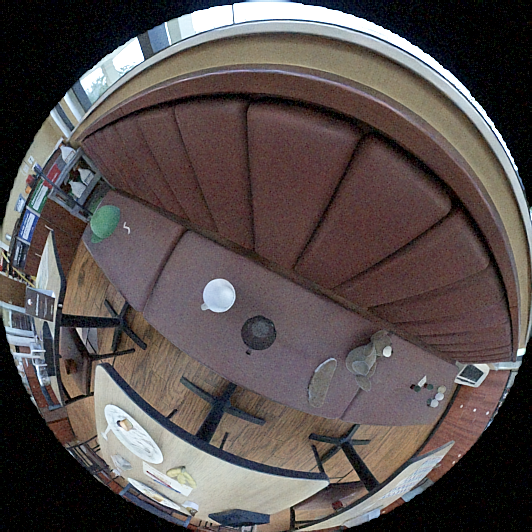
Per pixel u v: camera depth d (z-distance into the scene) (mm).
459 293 162
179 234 566
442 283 182
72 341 411
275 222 318
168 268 527
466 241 100
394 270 246
